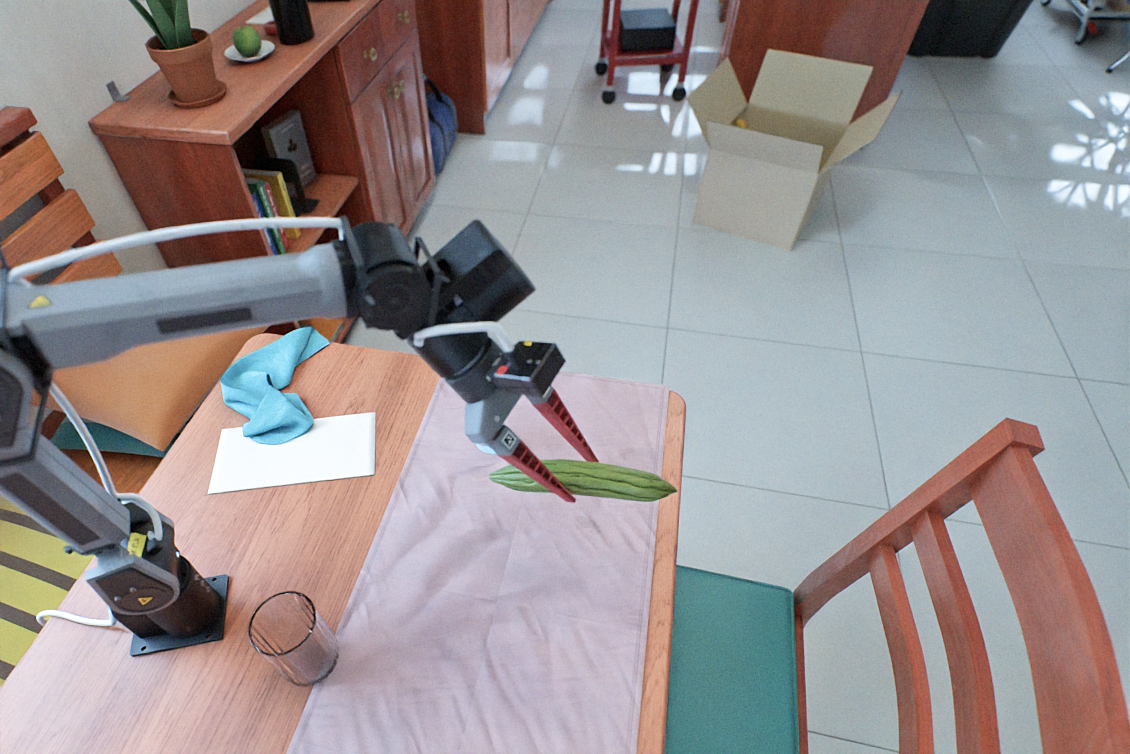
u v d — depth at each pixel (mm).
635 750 615
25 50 1210
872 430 1794
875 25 2440
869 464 1719
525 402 914
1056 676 551
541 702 648
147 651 697
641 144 2915
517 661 676
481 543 769
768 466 1730
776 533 1598
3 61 1173
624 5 4105
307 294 456
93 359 430
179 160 1392
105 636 715
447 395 929
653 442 857
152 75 1505
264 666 686
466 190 2723
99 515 544
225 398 922
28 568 1017
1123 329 2008
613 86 3123
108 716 659
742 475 1715
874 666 1379
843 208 2510
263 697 665
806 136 2425
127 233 1517
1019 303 2108
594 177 2746
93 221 1360
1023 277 2192
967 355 1965
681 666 957
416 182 2388
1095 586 1472
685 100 3185
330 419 910
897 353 1984
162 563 615
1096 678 506
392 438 883
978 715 613
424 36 2768
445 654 684
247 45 1504
